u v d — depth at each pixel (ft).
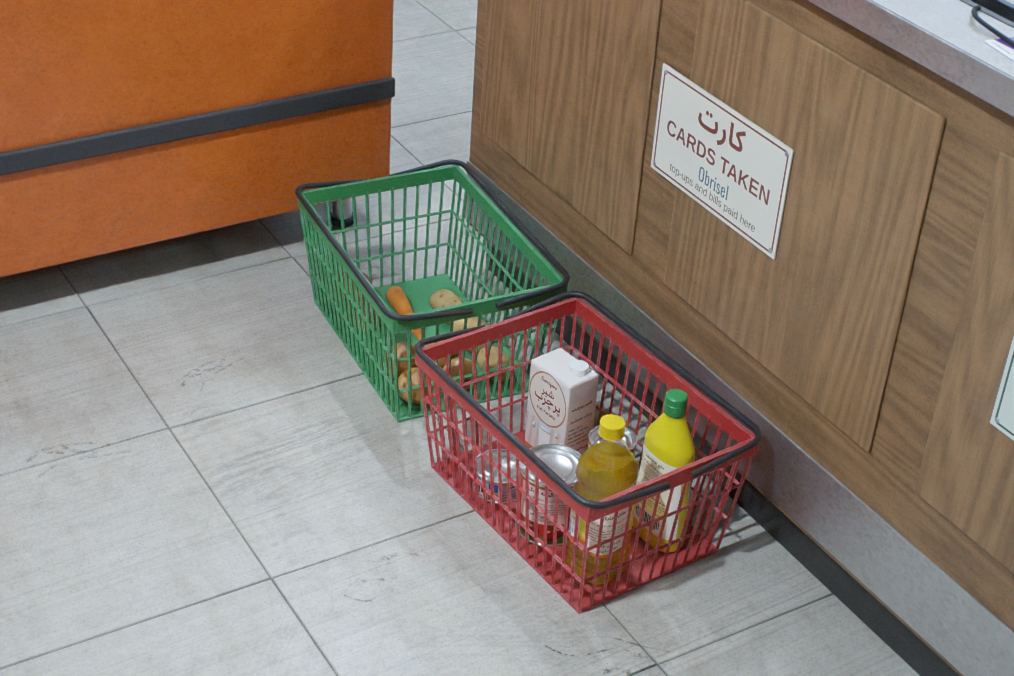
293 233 10.610
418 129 11.914
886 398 7.187
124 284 10.000
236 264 10.258
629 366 8.550
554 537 7.760
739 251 7.822
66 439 8.725
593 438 8.371
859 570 7.632
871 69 6.762
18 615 7.630
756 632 7.803
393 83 10.009
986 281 6.462
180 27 9.137
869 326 7.137
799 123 7.210
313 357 9.472
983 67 6.105
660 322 8.608
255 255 10.359
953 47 6.211
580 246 9.124
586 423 8.613
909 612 7.390
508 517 8.107
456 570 8.046
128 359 9.358
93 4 8.808
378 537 8.216
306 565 8.021
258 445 8.777
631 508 7.551
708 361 8.311
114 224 9.563
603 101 8.526
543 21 8.845
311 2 9.479
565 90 8.822
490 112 9.598
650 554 8.195
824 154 7.116
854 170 6.974
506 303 8.741
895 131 6.700
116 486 8.430
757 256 7.709
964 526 6.923
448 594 7.903
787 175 7.349
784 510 8.033
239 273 10.174
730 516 8.124
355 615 7.751
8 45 8.683
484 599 7.887
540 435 8.718
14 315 9.660
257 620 7.689
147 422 8.884
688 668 7.583
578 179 8.930
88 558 7.973
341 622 7.708
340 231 9.800
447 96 12.387
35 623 7.593
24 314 9.674
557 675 7.500
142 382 9.183
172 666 7.419
